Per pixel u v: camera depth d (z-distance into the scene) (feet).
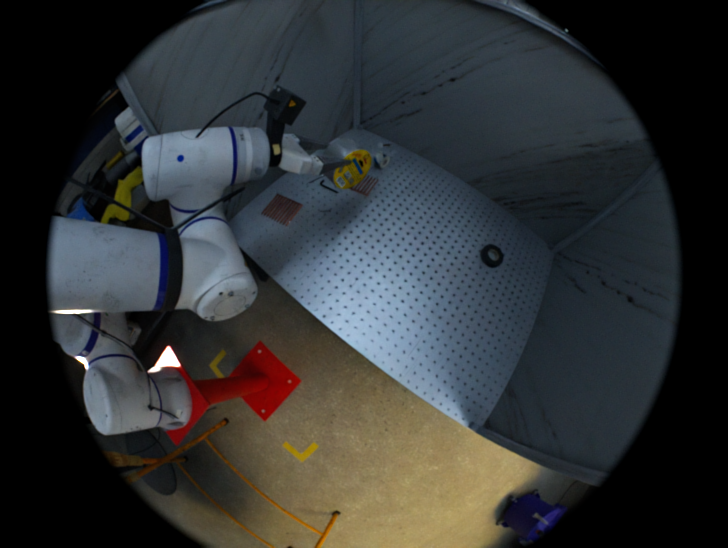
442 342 1.673
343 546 2.318
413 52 1.386
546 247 2.069
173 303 0.653
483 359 1.622
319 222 2.041
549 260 2.007
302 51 1.260
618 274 0.897
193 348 3.852
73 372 1.399
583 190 1.334
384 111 2.214
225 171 0.854
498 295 1.834
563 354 1.120
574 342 1.075
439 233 2.046
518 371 1.511
